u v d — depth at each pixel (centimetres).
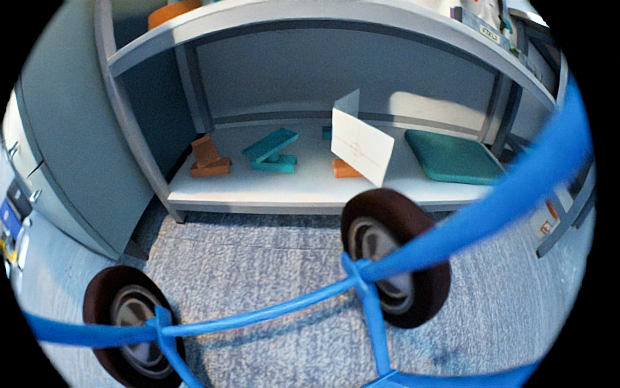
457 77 45.1
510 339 13.7
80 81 15.6
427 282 16.4
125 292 19.3
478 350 17.6
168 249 45.2
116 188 32.4
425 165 44.3
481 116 52.7
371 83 54.6
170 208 46.3
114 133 30.1
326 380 23.1
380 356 22.6
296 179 46.0
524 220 38.6
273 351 28.3
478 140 59.4
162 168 50.6
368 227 31.0
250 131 65.1
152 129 44.2
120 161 33.3
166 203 44.9
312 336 30.4
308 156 52.2
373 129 32.6
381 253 26.4
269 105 63.2
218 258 43.8
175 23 16.3
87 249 41.7
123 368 8.7
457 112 55.0
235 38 45.8
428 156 46.2
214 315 33.5
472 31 12.4
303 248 45.2
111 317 13.1
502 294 25.0
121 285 18.9
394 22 16.2
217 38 43.7
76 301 25.2
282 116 65.1
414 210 20.1
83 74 15.6
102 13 9.0
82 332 5.5
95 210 25.5
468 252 37.7
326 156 51.9
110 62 17.7
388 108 60.1
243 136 62.9
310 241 46.5
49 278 24.6
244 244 46.6
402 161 49.2
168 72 45.5
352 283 25.8
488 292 27.6
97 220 25.8
